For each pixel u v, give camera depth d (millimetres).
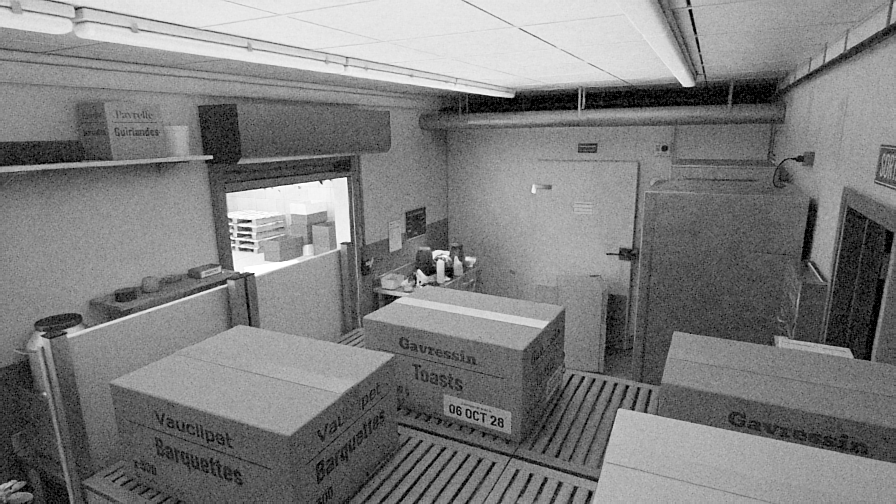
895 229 1394
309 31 1952
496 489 962
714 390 893
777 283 2554
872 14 1796
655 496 624
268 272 1441
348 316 1747
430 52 2513
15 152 2119
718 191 2685
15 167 2062
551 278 5662
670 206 2705
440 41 2214
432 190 5795
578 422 1178
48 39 2025
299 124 3403
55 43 2113
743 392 885
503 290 6057
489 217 5940
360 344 1632
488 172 5827
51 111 2413
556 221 5499
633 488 639
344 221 4514
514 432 1101
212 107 3033
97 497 986
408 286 4832
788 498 616
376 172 4796
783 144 3874
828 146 2337
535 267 5722
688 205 2665
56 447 2287
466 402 1148
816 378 928
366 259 4686
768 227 2521
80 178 2550
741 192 2629
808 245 2560
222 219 3246
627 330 5471
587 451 1073
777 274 2546
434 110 5669
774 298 2574
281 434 787
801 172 2972
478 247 6088
